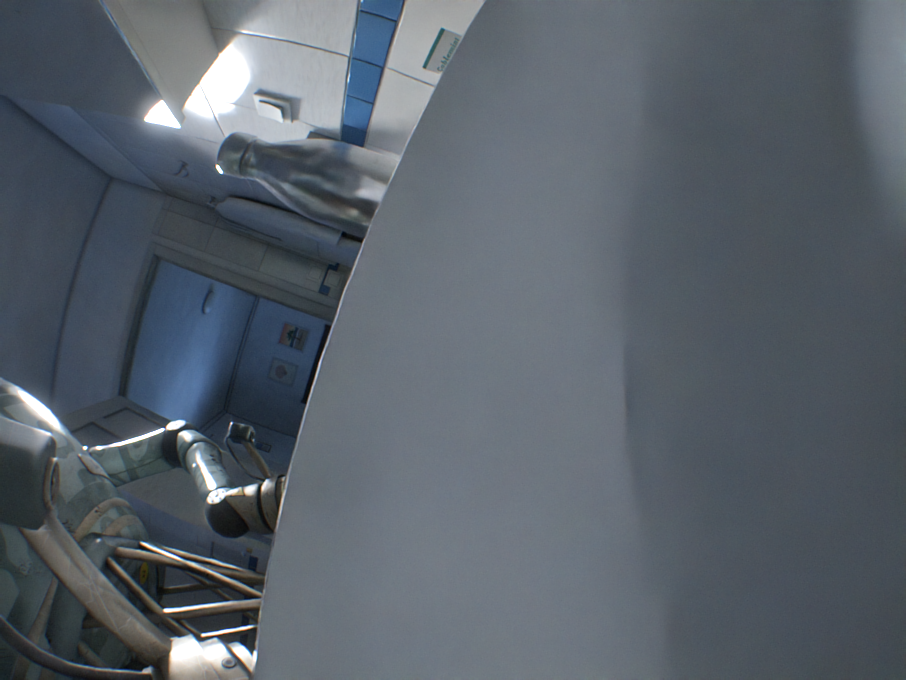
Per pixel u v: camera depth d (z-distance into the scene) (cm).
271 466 167.7
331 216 31.2
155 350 287.0
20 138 61.0
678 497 8.2
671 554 7.3
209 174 107.1
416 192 12.1
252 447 33.8
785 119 7.4
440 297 11.2
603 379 11.0
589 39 12.0
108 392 145.5
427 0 28.5
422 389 9.9
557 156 13.1
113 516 19.2
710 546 6.7
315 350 711.4
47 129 73.7
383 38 36.3
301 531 6.8
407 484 8.3
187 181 121.0
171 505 92.9
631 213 12.9
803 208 7.0
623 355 11.4
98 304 142.6
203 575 20.1
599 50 12.1
